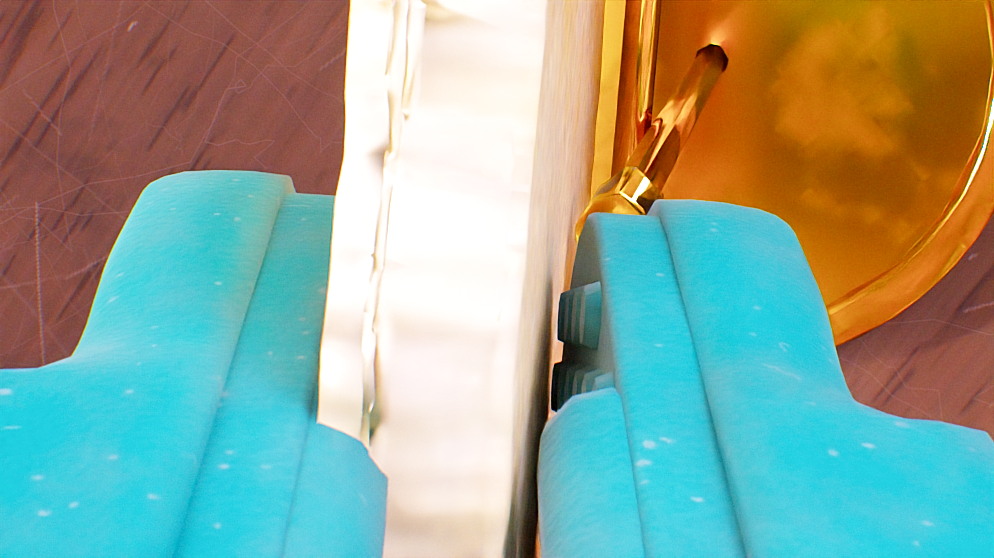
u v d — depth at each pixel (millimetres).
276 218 74
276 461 55
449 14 59
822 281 190
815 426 59
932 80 184
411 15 59
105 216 207
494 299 58
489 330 58
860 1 183
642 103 139
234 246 69
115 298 66
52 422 54
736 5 185
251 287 66
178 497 51
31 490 50
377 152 58
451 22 59
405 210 58
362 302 57
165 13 200
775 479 55
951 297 195
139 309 64
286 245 71
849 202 188
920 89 184
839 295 191
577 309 76
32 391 56
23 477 51
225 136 202
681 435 59
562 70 79
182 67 201
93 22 201
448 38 59
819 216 189
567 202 97
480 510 59
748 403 60
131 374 57
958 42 183
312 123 201
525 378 68
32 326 211
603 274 72
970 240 187
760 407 60
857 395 199
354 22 59
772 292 71
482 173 59
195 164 204
